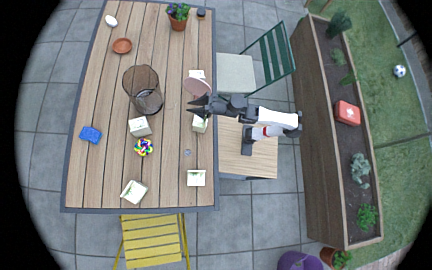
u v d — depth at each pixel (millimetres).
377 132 2384
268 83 1300
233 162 1123
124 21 1123
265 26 2383
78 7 1841
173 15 1113
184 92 1092
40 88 1534
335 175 1499
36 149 1405
